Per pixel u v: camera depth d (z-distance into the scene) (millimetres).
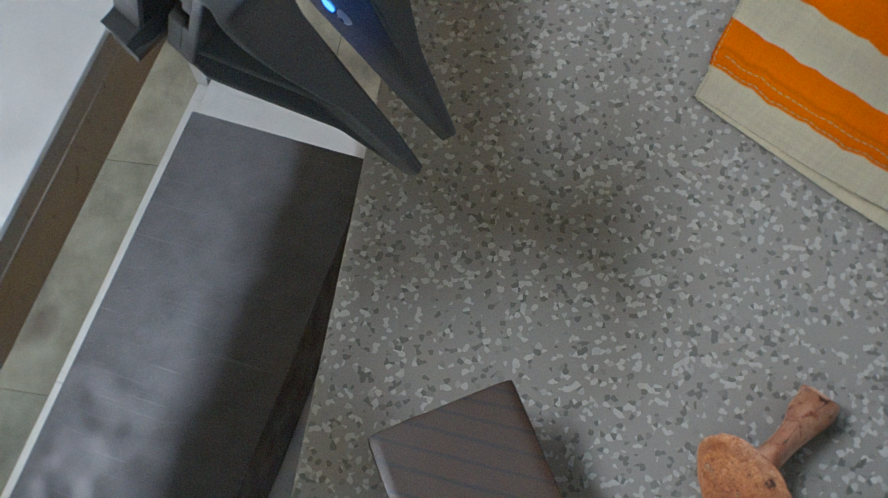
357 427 452
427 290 471
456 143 496
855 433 439
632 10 516
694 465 438
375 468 445
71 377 1168
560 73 506
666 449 441
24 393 1431
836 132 484
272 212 1224
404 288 472
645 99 499
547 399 451
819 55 497
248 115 1387
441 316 467
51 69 518
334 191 1229
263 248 1209
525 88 504
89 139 540
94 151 547
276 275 1197
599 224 478
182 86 1584
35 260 524
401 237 481
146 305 1193
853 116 486
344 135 1369
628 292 466
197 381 1158
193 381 1159
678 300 464
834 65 494
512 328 463
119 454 1135
